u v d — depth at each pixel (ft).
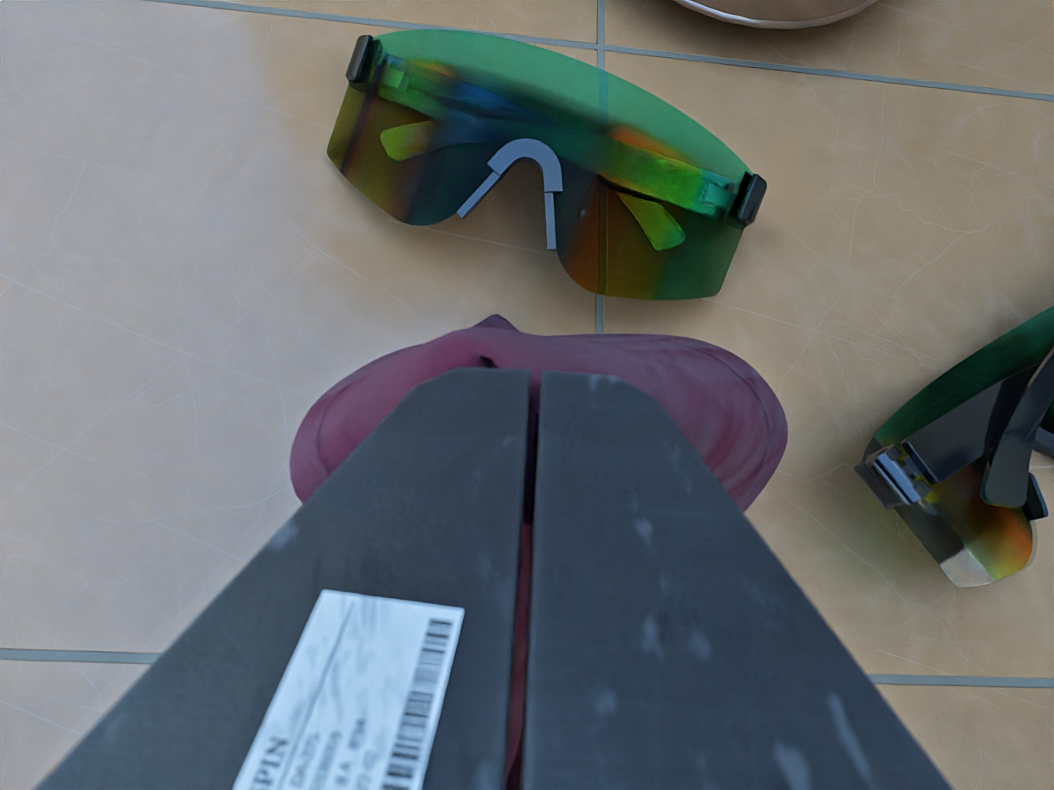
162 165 0.714
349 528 0.235
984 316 0.771
